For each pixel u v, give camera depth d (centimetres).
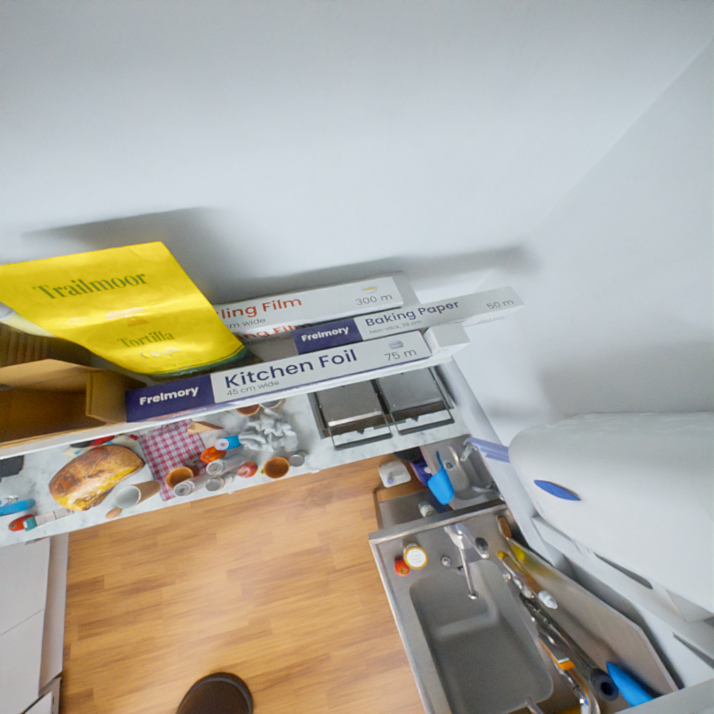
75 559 160.7
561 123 27.7
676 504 22.7
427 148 27.1
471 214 38.9
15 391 33.4
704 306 29.3
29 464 101.4
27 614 133.2
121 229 28.4
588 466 29.9
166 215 27.9
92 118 19.0
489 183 33.7
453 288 65.0
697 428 26.7
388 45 18.7
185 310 29.6
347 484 176.8
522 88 23.5
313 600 152.9
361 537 165.0
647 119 28.3
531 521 77.1
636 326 36.5
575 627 71.0
